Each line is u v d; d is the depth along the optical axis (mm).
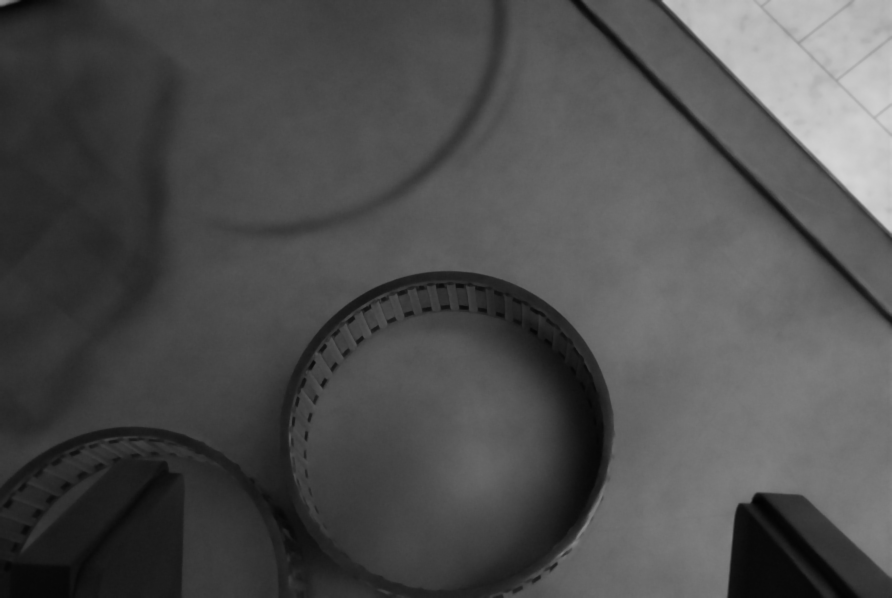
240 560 235
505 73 262
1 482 243
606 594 230
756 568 134
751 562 137
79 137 263
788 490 233
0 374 249
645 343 243
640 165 254
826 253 245
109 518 119
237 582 234
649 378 241
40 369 249
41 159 262
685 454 236
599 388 220
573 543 215
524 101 260
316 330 248
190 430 243
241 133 262
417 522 236
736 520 144
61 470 230
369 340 247
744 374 240
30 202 260
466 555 233
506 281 227
